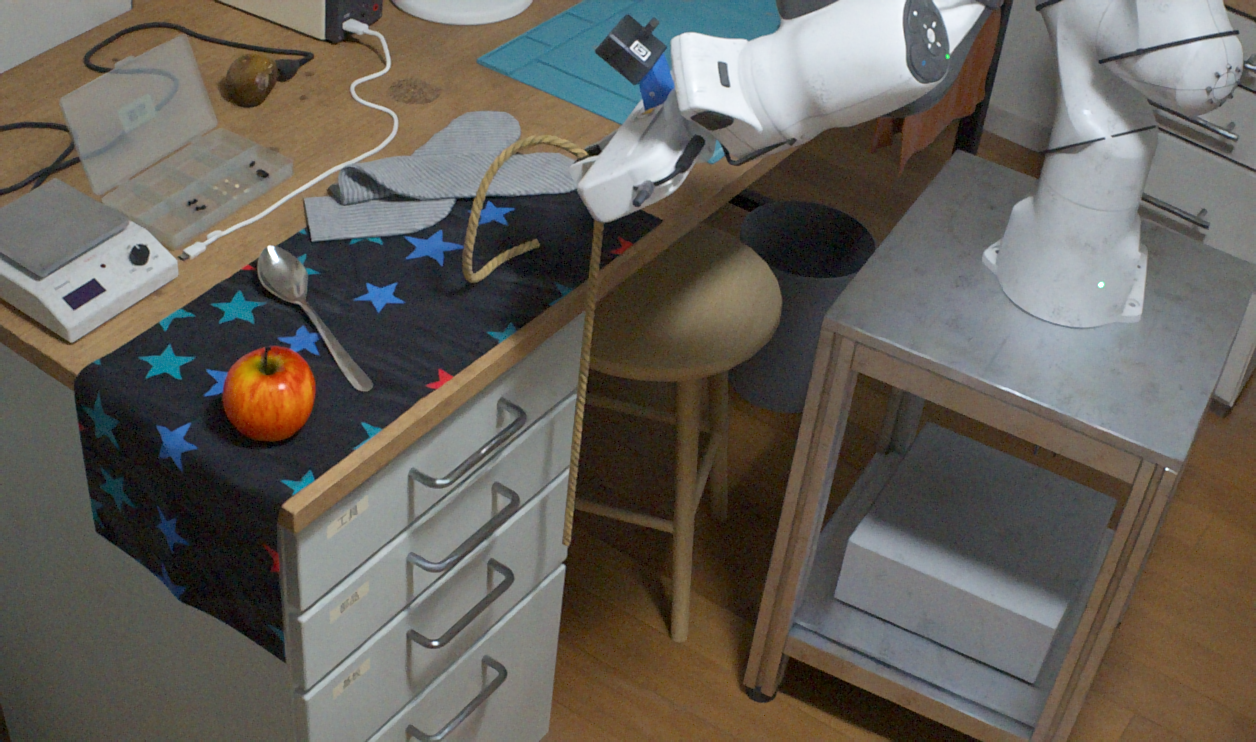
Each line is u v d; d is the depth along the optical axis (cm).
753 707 213.5
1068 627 208.5
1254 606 235.7
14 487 158.1
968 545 203.6
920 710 201.2
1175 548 243.8
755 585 230.2
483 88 178.1
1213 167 243.5
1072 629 208.3
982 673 201.3
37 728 187.1
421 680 162.2
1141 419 168.8
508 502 161.3
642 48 131.2
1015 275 181.7
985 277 185.2
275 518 128.0
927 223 192.3
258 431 130.1
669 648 219.9
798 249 261.3
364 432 134.9
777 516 241.0
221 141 165.7
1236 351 256.4
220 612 140.3
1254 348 256.4
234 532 132.3
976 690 199.1
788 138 128.5
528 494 164.3
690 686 215.2
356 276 150.5
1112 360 176.0
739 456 250.1
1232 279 190.9
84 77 173.3
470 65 181.7
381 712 157.9
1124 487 253.3
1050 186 174.4
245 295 146.6
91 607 160.9
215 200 157.7
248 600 136.6
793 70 125.0
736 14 196.6
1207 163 243.8
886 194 309.5
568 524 165.0
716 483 233.5
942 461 215.0
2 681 186.3
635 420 253.9
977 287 183.6
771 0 200.5
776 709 213.6
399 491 142.5
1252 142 237.6
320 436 134.0
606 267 155.4
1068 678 186.9
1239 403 272.6
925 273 184.5
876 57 121.6
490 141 168.9
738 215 298.8
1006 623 197.4
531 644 181.4
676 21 193.6
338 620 143.2
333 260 152.0
